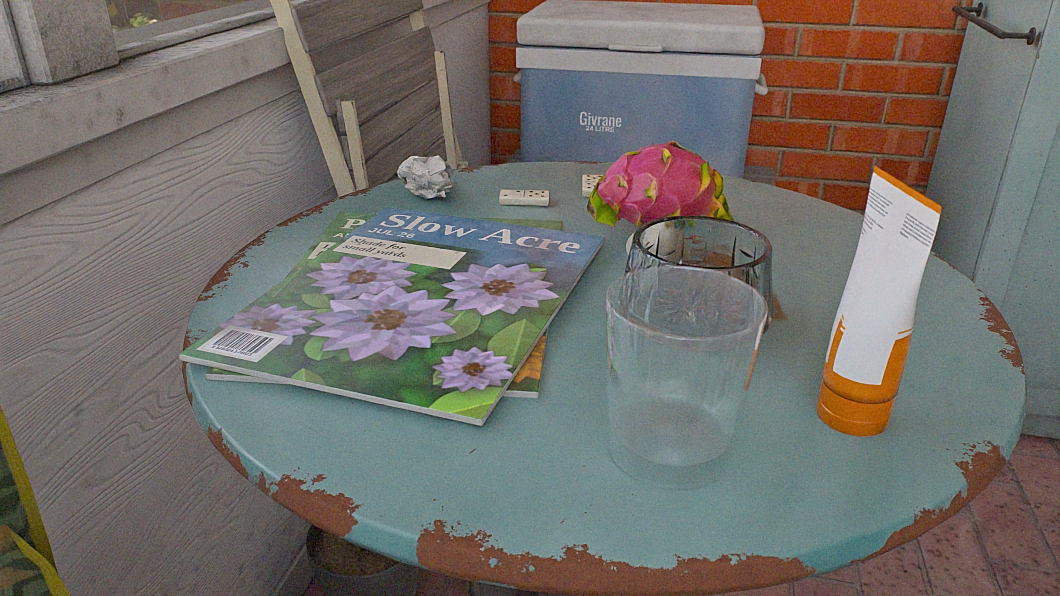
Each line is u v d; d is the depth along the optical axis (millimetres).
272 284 603
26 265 665
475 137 1896
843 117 1808
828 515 384
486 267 608
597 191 668
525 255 628
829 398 442
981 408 463
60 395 717
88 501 766
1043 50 1265
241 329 522
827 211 744
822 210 746
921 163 1814
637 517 382
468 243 649
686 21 1474
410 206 751
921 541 1340
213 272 924
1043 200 1373
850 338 419
